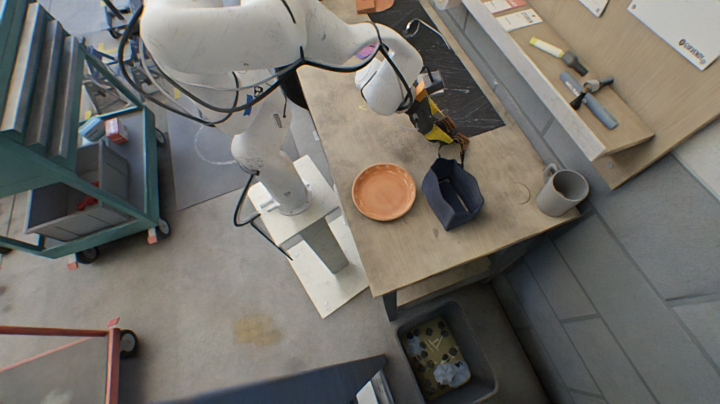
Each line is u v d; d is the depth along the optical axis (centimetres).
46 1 269.1
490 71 93.3
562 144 74.5
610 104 53.8
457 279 132.7
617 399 87.4
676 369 65.3
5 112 99.7
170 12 35.5
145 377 139.4
